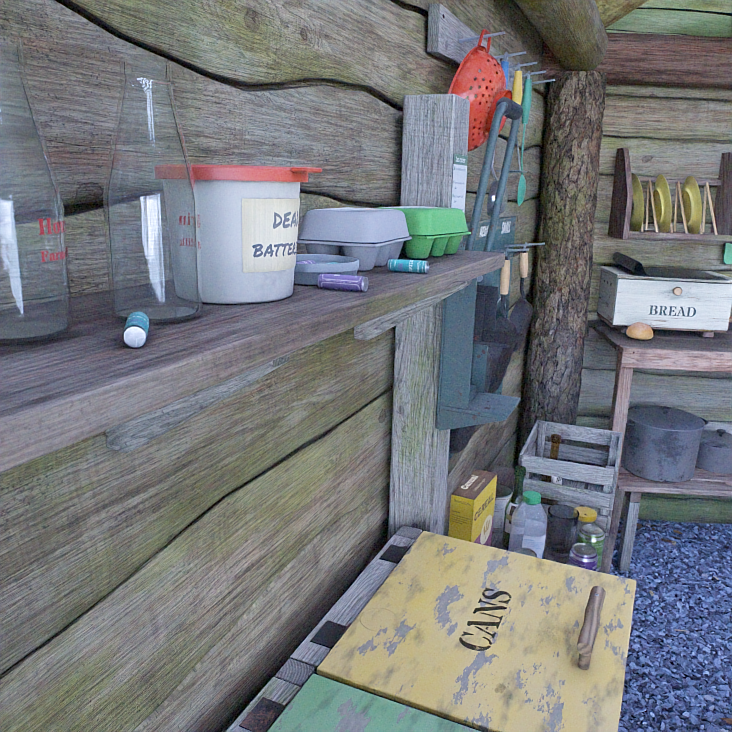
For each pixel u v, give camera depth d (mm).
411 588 1110
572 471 1852
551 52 2259
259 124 823
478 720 831
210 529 853
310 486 1089
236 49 763
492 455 2372
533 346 2580
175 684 823
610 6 2162
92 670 683
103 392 336
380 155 1162
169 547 786
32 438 300
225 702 931
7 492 562
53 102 549
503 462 2590
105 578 683
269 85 881
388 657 943
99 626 690
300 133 913
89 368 366
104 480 664
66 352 399
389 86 1164
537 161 2427
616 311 2422
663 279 2371
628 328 2375
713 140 2516
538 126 2357
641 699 1890
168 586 785
